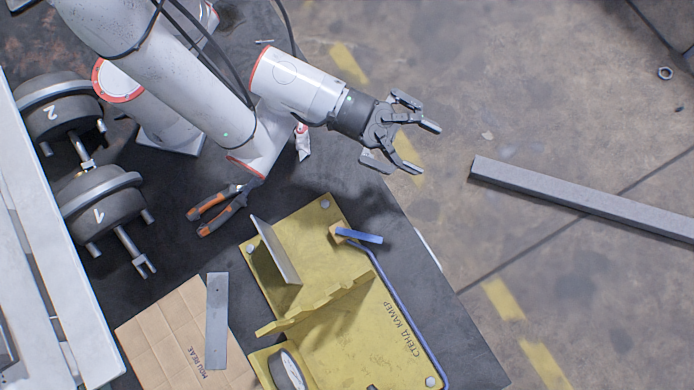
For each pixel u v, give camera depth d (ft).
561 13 6.427
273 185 3.276
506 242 5.835
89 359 0.660
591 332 5.503
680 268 5.550
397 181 6.152
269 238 2.853
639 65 6.149
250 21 3.585
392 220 3.134
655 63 6.132
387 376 2.892
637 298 5.530
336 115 2.410
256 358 2.175
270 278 3.102
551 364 5.473
